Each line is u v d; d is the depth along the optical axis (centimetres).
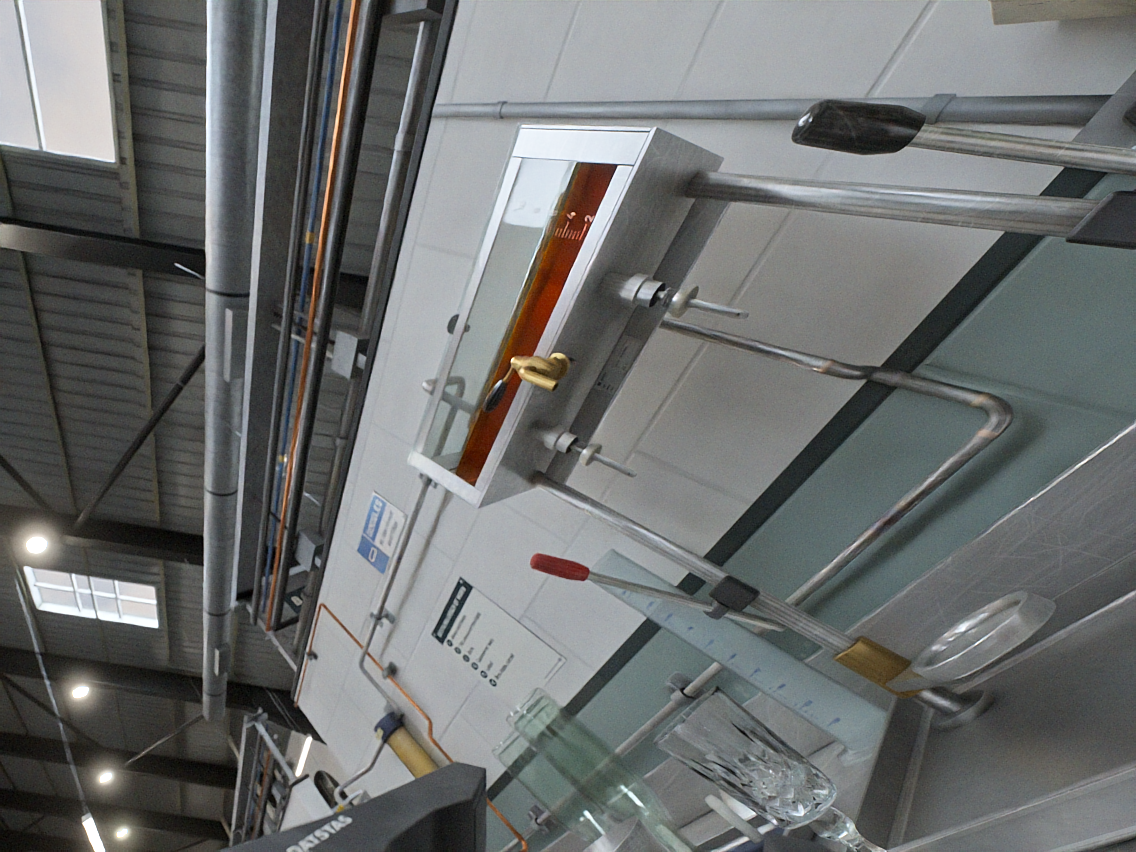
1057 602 46.5
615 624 96.6
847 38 55.3
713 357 72.8
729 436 73.8
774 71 60.3
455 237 101.9
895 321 58.0
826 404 64.5
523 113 83.1
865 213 45.2
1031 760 37.2
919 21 51.3
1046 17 43.1
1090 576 45.1
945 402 56.6
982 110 48.7
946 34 50.2
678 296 50.8
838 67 56.3
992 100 48.2
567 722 112.5
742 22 61.4
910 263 56.0
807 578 70.9
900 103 52.5
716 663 80.5
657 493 84.0
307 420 165.6
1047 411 51.4
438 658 143.8
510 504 108.9
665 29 67.3
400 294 118.0
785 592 73.5
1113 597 44.1
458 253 102.4
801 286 63.5
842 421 63.8
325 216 133.2
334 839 9.9
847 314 60.9
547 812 120.2
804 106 57.9
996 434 52.2
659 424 80.9
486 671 128.8
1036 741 38.4
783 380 67.3
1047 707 40.6
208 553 576.9
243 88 309.6
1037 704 41.8
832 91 57.1
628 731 100.6
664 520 84.3
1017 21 44.5
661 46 68.1
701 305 50.1
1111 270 46.6
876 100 53.7
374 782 198.2
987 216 39.9
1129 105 42.0
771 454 70.4
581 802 115.5
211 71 308.2
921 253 55.2
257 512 239.5
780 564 73.0
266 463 222.5
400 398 127.5
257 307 172.9
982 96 48.8
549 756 119.6
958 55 50.0
